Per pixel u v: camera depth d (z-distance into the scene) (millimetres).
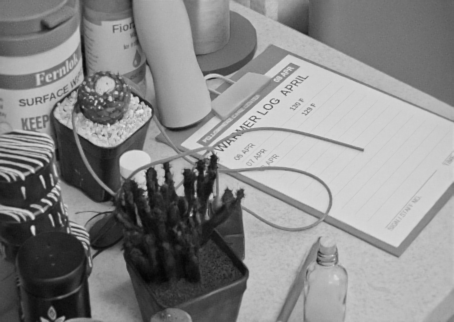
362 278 1182
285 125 1373
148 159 1169
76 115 1246
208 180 1074
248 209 1229
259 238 1230
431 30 1892
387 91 1433
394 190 1280
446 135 1355
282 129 1362
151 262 1043
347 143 1345
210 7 1445
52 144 1042
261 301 1159
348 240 1226
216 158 1077
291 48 1508
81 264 993
